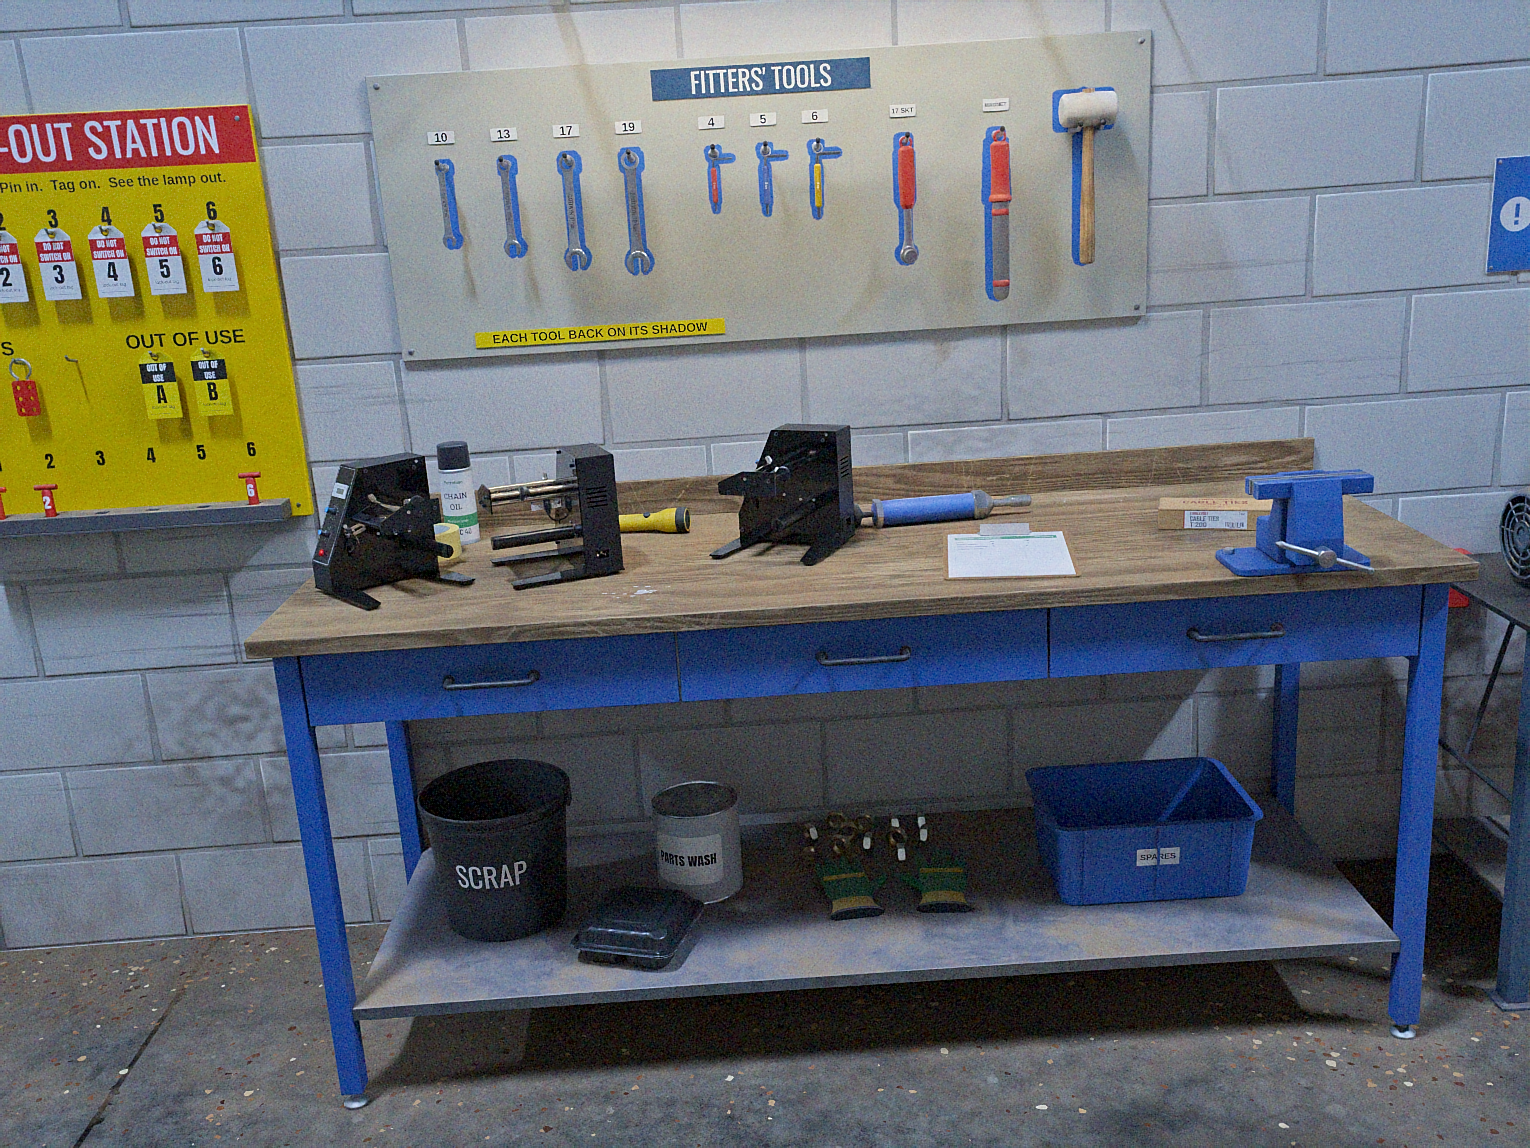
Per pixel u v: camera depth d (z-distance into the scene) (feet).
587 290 9.408
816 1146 7.970
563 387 9.612
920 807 10.539
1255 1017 8.906
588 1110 8.393
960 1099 8.291
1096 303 9.527
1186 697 10.361
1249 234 9.472
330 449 9.682
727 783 10.437
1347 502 9.104
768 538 8.942
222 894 10.560
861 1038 8.914
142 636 10.002
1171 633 7.876
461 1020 9.369
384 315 9.451
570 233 9.163
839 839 9.798
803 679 7.888
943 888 9.214
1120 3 9.057
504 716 10.245
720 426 9.719
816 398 9.684
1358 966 9.388
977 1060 8.635
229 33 8.956
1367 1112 8.005
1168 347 9.659
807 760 10.407
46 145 9.037
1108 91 9.009
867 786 10.473
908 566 8.273
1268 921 8.718
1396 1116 7.962
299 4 8.923
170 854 10.465
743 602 7.776
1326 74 9.211
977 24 9.067
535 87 9.057
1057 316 9.543
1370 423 9.843
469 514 9.348
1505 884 8.786
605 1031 9.149
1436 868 10.565
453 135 9.114
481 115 9.093
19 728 10.164
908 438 9.781
